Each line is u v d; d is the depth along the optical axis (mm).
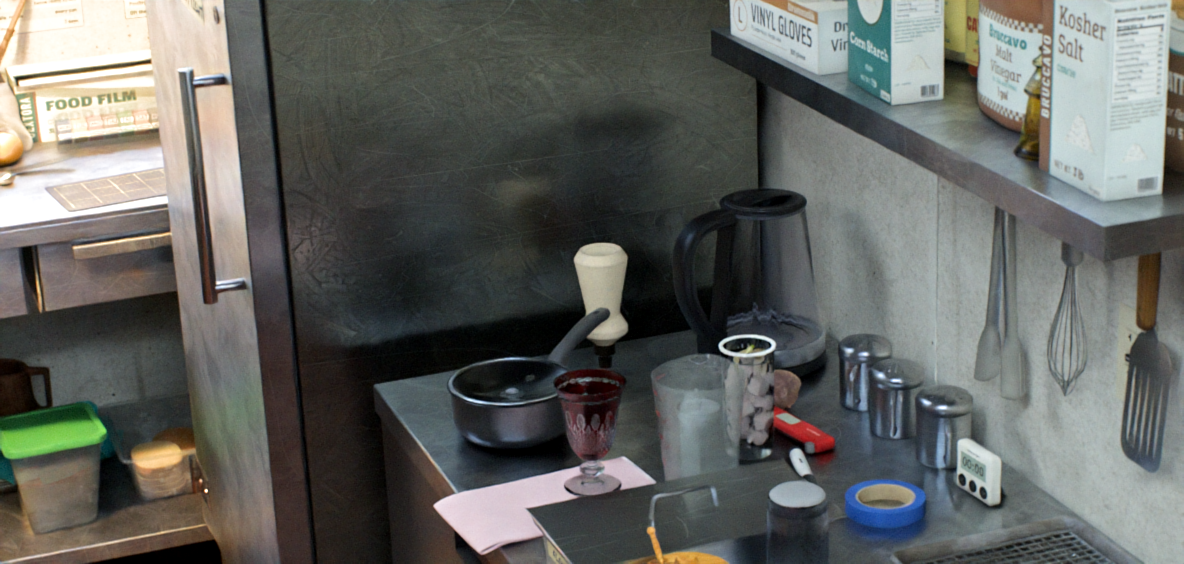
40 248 3990
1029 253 2713
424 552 3045
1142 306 2410
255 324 3164
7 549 4199
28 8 4562
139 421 4756
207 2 3115
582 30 3185
